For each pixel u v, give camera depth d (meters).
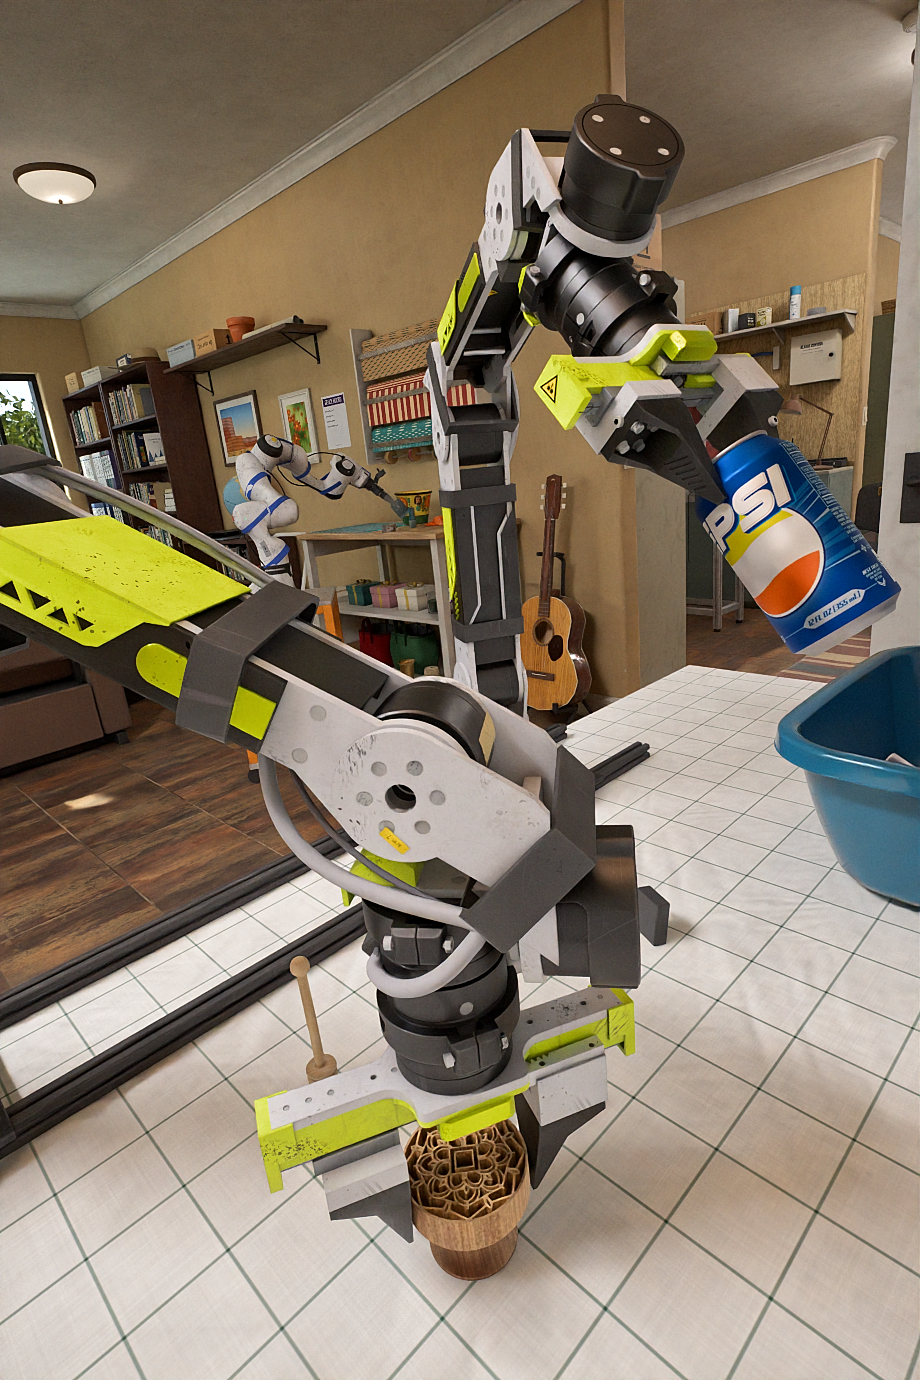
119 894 2.221
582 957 0.288
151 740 3.600
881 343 5.713
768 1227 0.378
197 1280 0.381
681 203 4.925
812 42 3.049
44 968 1.901
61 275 5.103
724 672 1.284
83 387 5.752
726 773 0.896
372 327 3.618
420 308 3.361
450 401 3.249
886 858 0.584
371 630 3.737
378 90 3.077
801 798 0.816
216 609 0.300
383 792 0.270
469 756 0.282
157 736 3.651
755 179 4.608
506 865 0.272
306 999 0.460
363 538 3.257
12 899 2.255
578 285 0.435
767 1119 0.438
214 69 2.801
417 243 3.266
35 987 0.595
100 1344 0.356
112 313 5.571
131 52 2.641
